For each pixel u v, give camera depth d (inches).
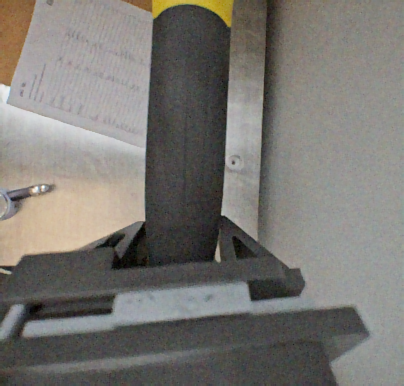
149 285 2.57
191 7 3.52
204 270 2.71
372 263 7.82
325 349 2.28
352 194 8.82
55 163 14.60
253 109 16.45
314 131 11.45
